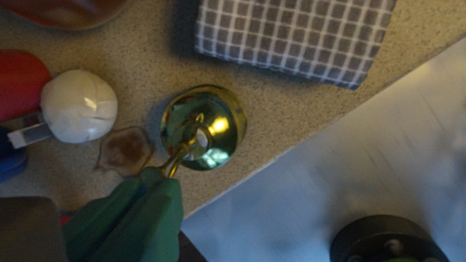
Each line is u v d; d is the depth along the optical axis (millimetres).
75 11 208
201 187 326
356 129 400
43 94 271
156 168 159
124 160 334
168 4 274
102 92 274
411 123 384
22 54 301
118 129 324
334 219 446
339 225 448
